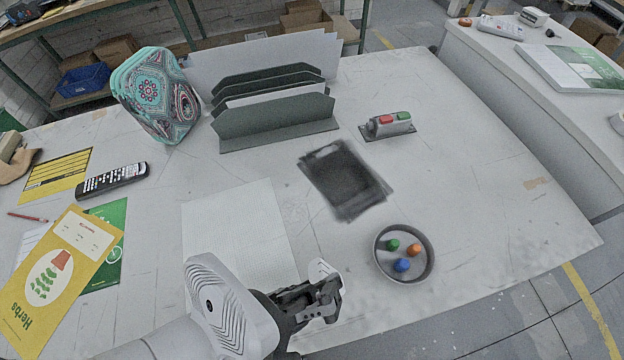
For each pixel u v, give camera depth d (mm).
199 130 607
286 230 438
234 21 2202
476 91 655
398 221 433
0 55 1479
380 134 537
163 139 533
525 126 532
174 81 514
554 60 520
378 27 2546
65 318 365
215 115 525
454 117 577
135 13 1920
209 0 1996
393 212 444
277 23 2314
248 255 415
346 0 2263
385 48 2274
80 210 489
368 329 340
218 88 550
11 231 469
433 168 494
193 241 436
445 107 599
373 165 508
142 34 2080
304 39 473
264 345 116
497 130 545
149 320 362
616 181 357
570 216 410
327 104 525
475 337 933
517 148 511
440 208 442
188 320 148
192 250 426
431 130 556
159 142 592
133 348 120
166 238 442
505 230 407
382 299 362
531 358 859
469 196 451
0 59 1363
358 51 2084
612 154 368
